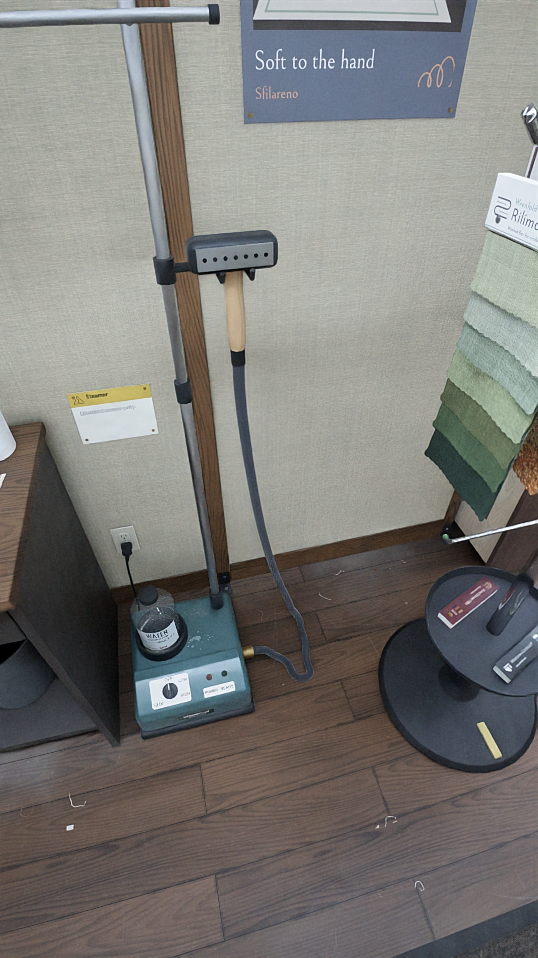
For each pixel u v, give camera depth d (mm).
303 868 1084
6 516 852
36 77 689
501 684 1049
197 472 1055
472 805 1172
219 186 853
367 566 1740
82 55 686
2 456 959
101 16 485
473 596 1196
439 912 1017
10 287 879
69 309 934
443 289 1112
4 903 1035
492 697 1340
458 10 754
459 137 892
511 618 1173
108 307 951
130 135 768
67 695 1252
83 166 781
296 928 1003
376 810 1170
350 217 948
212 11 503
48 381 1025
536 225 461
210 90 754
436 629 1155
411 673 1403
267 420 1250
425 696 1349
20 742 1163
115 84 719
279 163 851
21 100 703
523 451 652
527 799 1177
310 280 1018
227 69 740
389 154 885
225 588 1668
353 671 1444
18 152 746
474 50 800
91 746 1292
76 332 969
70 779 1230
